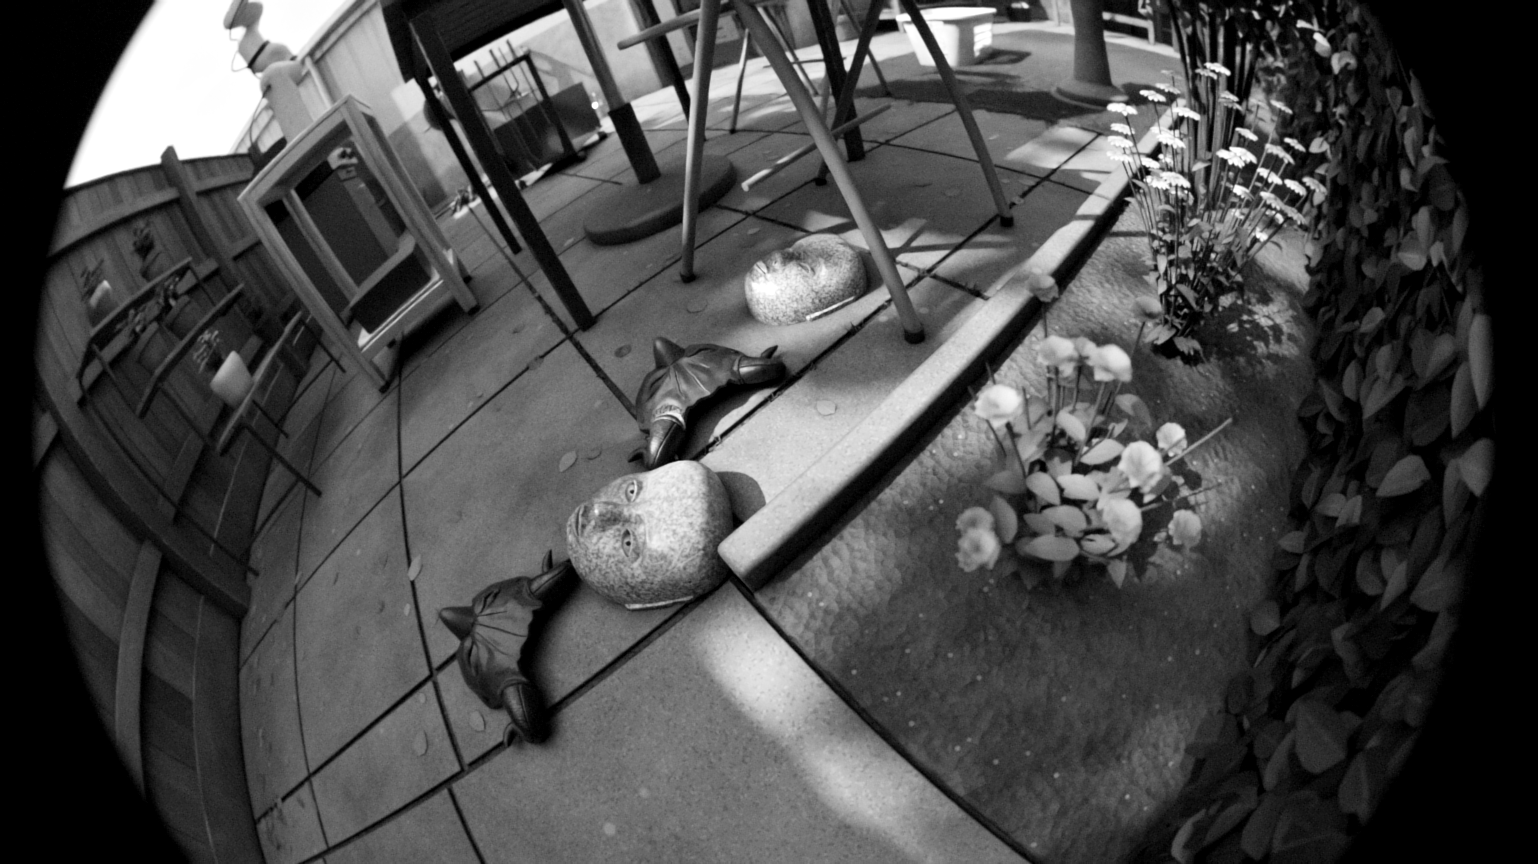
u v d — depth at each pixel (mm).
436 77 468
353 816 302
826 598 407
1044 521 276
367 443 910
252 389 698
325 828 273
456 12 565
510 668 407
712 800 319
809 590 416
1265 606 214
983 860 223
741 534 429
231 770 271
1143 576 315
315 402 1331
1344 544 137
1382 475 108
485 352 961
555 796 337
